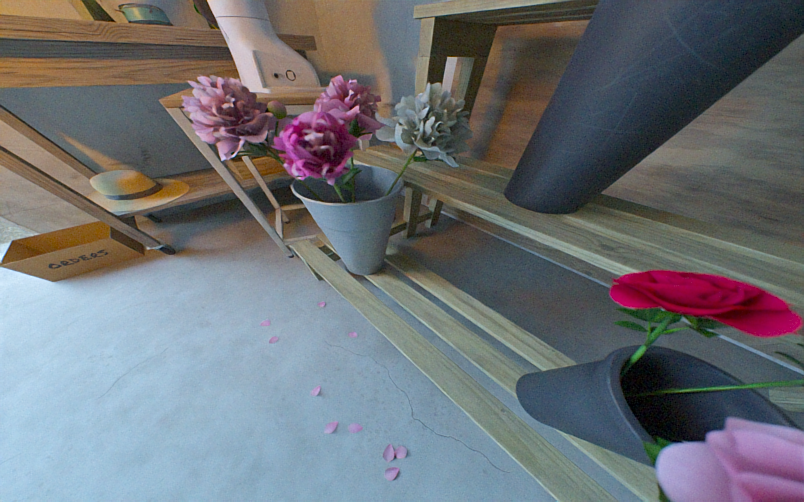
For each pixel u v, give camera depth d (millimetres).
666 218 343
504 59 634
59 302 773
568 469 316
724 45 163
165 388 577
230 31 445
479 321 495
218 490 443
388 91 987
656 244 293
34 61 466
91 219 1034
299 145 189
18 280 846
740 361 651
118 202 805
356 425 522
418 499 437
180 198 852
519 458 325
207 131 260
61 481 449
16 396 559
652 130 221
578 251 288
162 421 525
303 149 183
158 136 970
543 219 336
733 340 688
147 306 766
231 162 920
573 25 509
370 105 340
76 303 771
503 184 431
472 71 567
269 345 668
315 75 544
